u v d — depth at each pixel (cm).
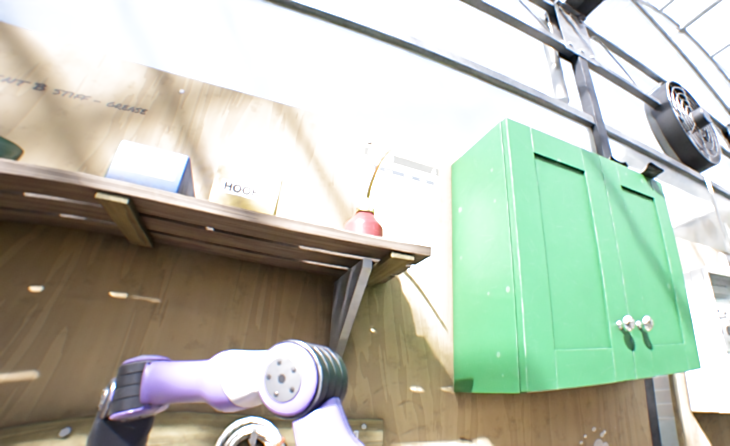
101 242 54.9
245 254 63.4
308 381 27.2
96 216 48.7
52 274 50.3
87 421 45.0
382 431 64.7
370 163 90.3
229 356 30.6
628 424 97.8
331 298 73.0
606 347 73.2
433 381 76.3
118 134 62.5
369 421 64.4
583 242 82.1
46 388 45.8
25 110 56.6
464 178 94.6
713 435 115.5
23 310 47.6
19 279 48.5
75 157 57.4
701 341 117.7
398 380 72.8
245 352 31.4
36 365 46.2
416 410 71.8
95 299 51.7
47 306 48.8
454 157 104.7
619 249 86.8
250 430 51.6
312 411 27.2
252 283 66.2
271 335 64.3
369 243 58.3
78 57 63.7
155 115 67.6
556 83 176.4
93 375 48.3
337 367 30.8
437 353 79.4
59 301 49.5
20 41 60.3
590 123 158.1
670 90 235.5
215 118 74.4
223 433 50.9
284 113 83.7
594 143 156.5
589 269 79.7
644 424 100.9
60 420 44.1
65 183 39.5
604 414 95.0
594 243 84.0
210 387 28.6
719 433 117.6
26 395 44.9
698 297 123.1
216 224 51.1
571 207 84.7
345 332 63.2
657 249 97.4
